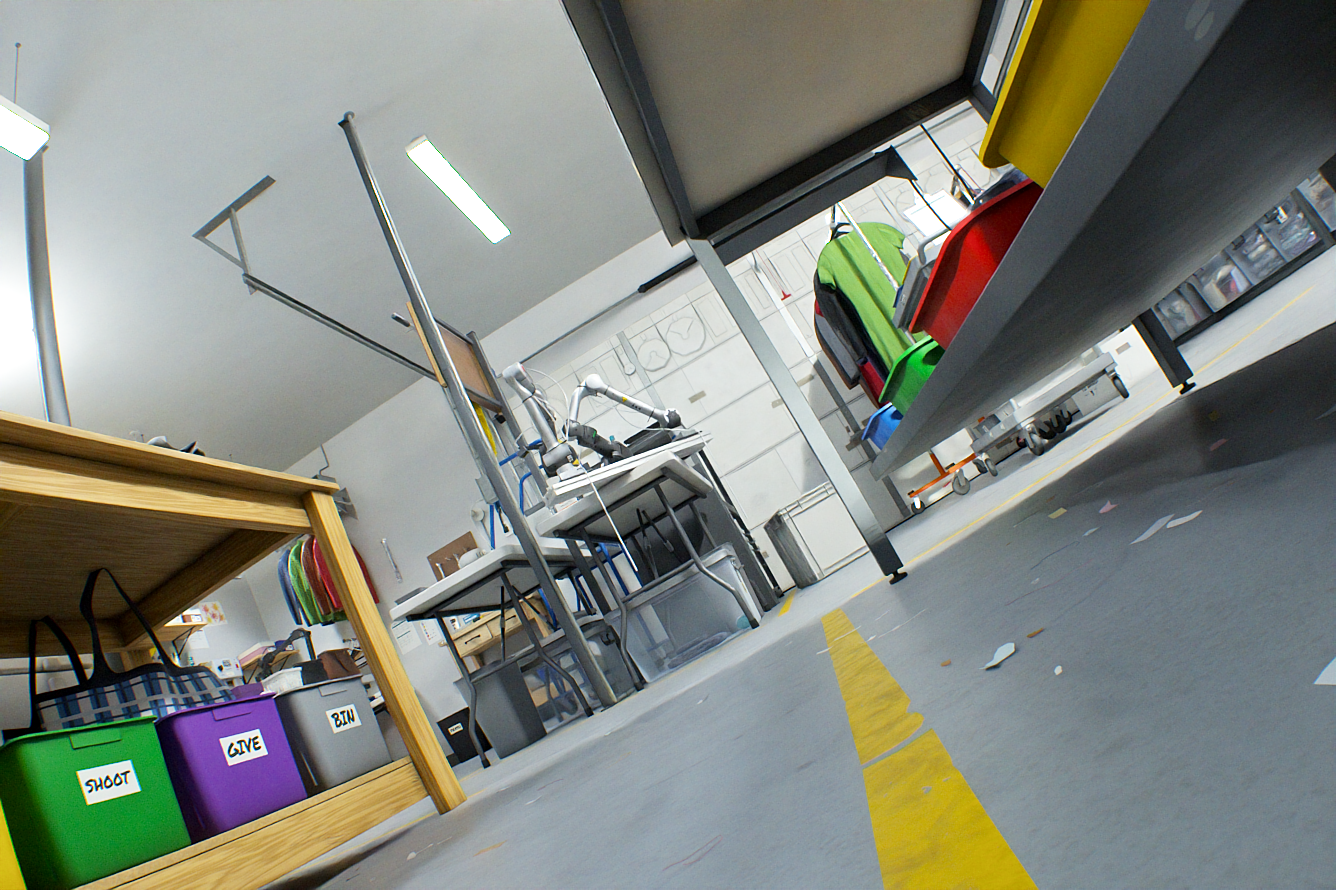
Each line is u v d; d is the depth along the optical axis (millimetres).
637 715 1672
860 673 707
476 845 855
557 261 5743
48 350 2069
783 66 1234
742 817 440
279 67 2851
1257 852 138
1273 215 3139
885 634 860
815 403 5657
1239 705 210
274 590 6104
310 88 3059
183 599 1708
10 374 3257
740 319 1533
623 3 924
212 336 4170
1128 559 495
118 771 862
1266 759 171
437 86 3506
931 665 567
